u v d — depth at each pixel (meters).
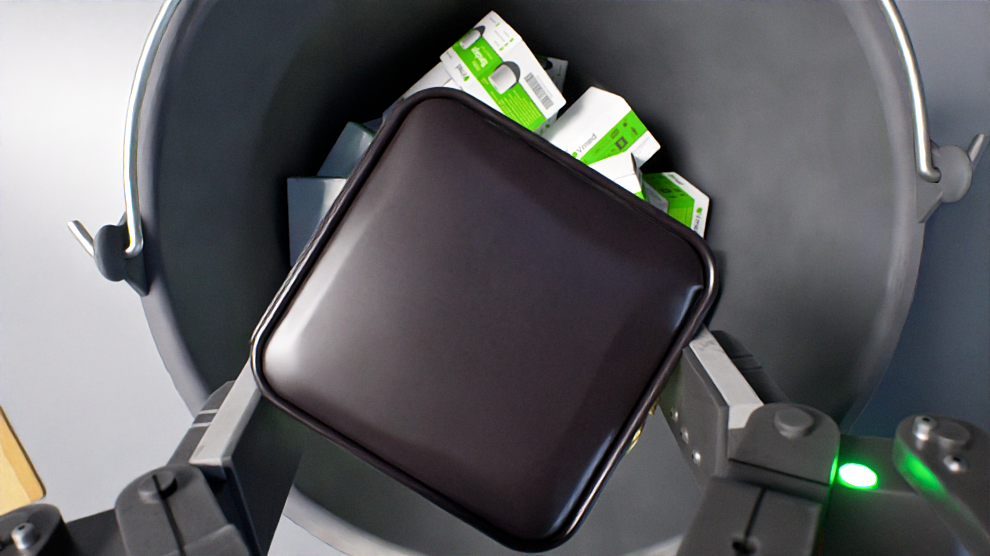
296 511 0.251
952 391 0.519
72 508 0.528
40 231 0.508
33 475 0.522
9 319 0.514
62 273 0.511
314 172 0.421
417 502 0.296
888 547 0.089
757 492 0.075
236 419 0.111
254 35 0.277
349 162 0.397
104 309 0.514
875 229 0.257
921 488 0.083
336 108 0.411
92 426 0.522
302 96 0.357
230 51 0.267
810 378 0.272
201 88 0.259
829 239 0.288
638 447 0.339
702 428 0.110
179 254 0.260
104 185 0.505
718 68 0.345
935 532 0.086
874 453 0.093
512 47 0.351
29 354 0.517
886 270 0.248
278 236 0.369
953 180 0.221
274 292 0.349
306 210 0.362
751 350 0.327
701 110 0.389
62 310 0.514
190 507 0.090
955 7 0.493
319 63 0.351
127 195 0.228
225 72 0.272
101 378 0.519
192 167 0.269
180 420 0.521
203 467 0.101
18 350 0.517
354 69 0.394
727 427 0.101
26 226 0.508
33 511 0.092
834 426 0.091
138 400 0.520
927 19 0.494
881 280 0.250
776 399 0.107
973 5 0.493
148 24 0.495
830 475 0.083
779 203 0.332
